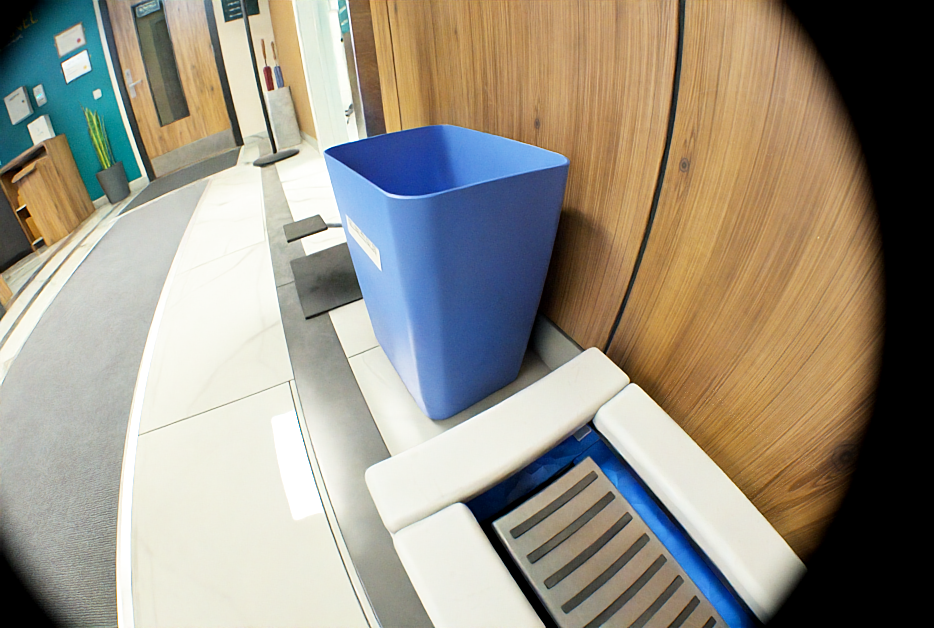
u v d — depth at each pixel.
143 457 0.404
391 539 0.322
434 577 0.159
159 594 0.240
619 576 0.154
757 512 0.127
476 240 0.270
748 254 0.169
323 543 0.320
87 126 1.938
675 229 0.231
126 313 0.744
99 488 0.344
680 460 0.183
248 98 2.651
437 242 0.252
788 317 0.143
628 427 0.217
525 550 0.188
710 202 0.189
